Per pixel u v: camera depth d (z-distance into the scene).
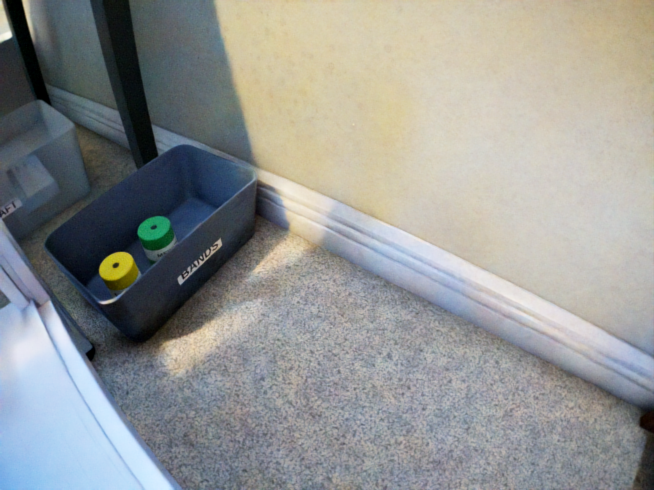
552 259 0.388
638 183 0.276
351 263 0.585
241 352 0.468
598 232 0.333
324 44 0.390
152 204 0.593
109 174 0.732
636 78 0.227
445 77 0.339
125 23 0.451
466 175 0.395
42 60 0.859
